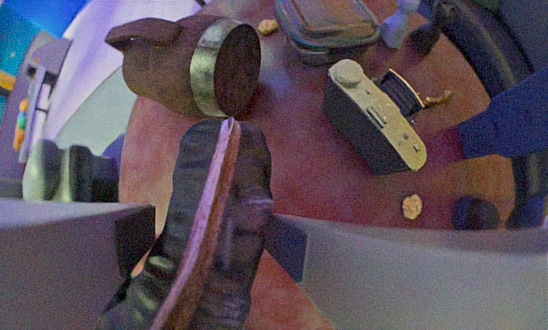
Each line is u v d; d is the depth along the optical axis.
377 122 0.145
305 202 0.231
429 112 0.214
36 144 0.368
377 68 0.232
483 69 0.357
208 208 0.057
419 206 0.193
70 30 1.950
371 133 0.164
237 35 0.151
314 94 0.243
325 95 0.200
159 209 0.261
